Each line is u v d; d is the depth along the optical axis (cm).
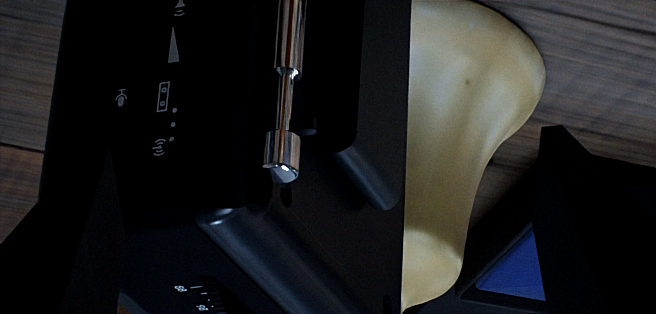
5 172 48.9
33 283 11.1
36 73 43.8
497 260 49.5
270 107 24.0
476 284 50.9
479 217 49.9
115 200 12.6
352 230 26.3
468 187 40.5
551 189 12.2
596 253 11.2
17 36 42.2
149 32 24.5
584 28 40.6
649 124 44.5
